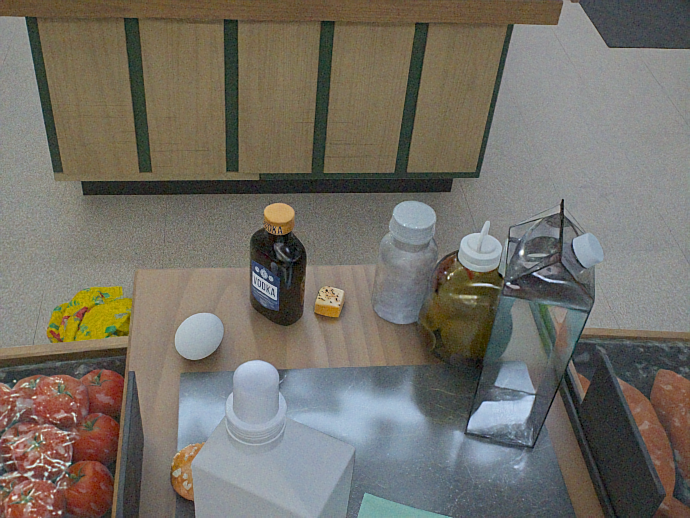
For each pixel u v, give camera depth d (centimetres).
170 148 240.6
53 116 230.7
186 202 258.1
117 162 241.9
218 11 205.4
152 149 240.2
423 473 82.1
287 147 244.5
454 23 223.3
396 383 90.0
